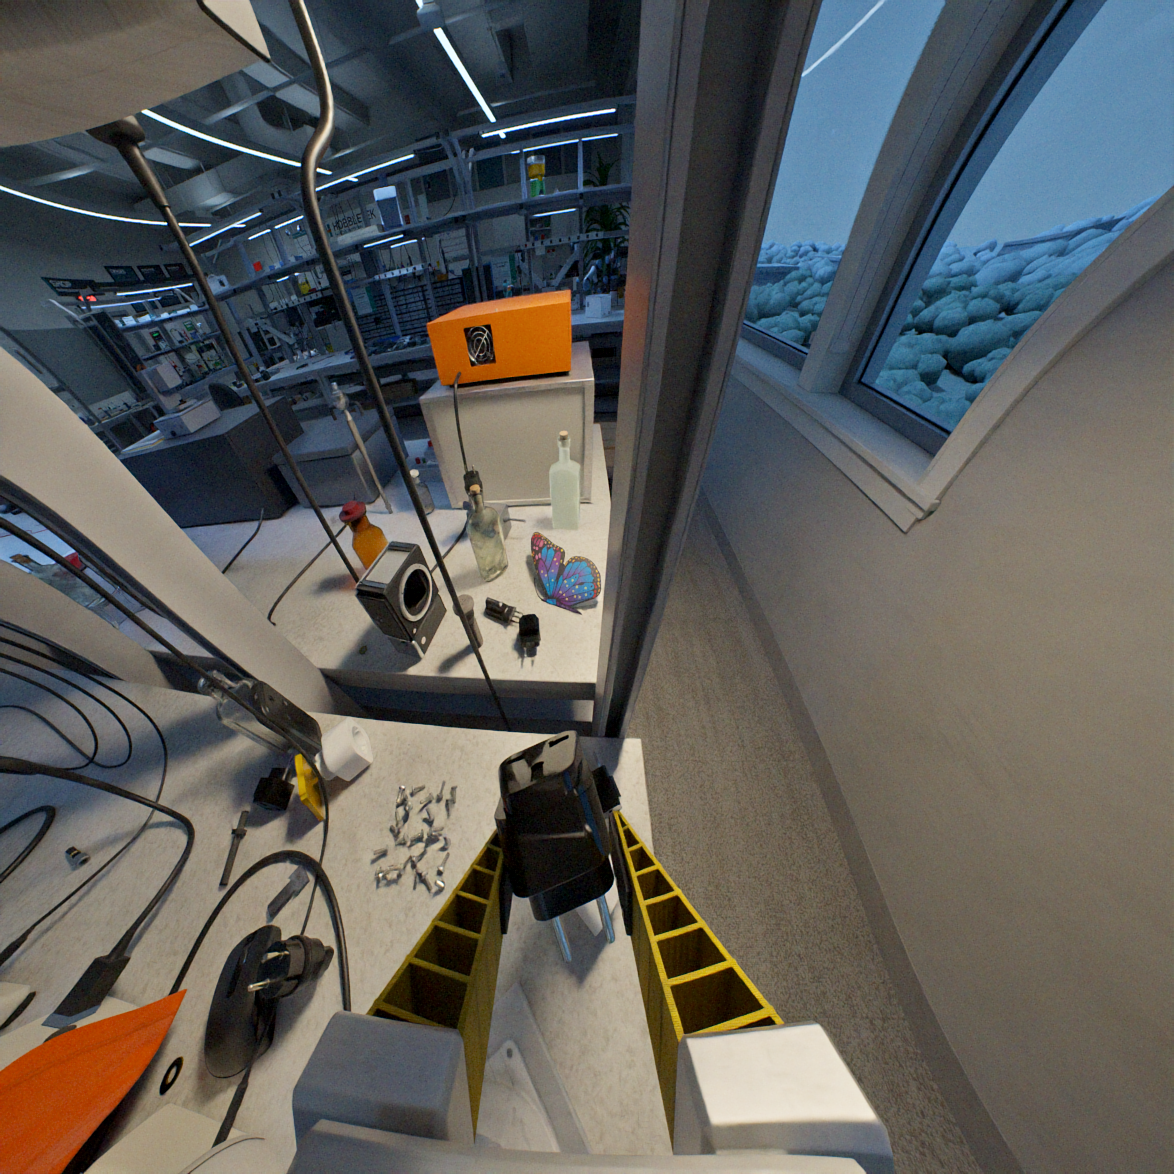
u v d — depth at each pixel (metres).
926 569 0.638
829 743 0.934
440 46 3.869
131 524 0.257
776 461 1.225
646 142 0.096
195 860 0.326
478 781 0.372
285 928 0.285
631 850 0.092
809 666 1.042
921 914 0.600
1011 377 0.461
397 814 0.351
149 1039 0.200
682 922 0.073
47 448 0.202
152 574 0.275
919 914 0.604
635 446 0.141
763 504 1.328
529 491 0.729
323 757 0.356
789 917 0.772
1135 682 0.362
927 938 0.583
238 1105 0.193
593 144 5.102
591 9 3.857
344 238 2.591
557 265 6.408
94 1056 0.191
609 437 1.712
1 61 0.120
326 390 2.987
